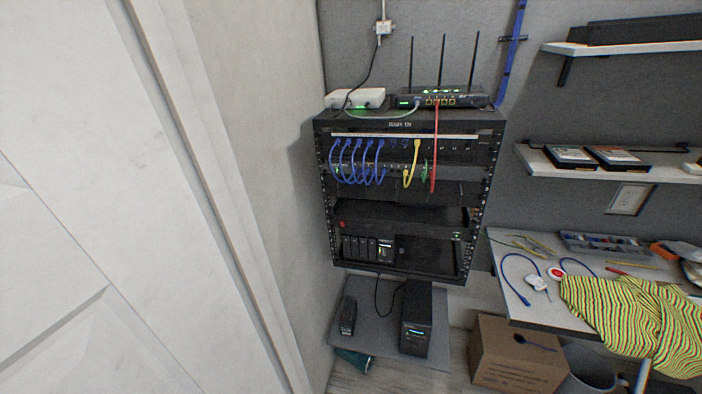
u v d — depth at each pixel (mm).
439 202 776
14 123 182
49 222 205
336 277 1473
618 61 794
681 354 717
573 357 1344
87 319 241
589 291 828
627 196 1001
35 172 194
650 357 753
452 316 1646
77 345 234
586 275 945
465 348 1575
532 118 934
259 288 533
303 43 867
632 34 595
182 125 334
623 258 999
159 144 275
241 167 616
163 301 302
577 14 762
